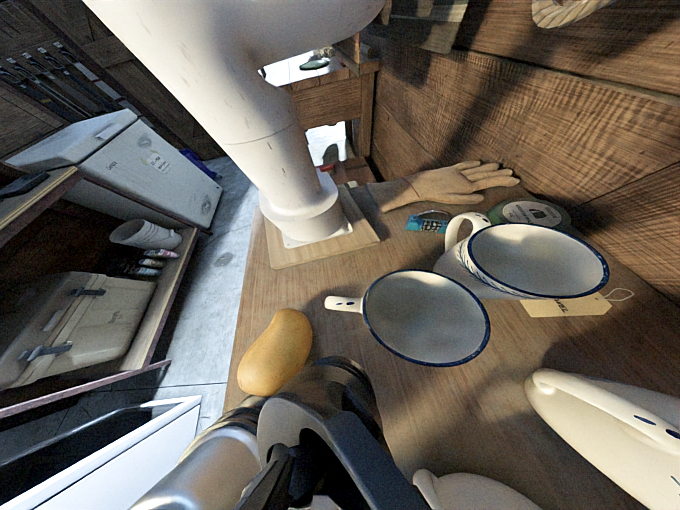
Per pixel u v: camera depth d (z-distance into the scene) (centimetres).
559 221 19.8
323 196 20.8
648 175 16.8
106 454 51.2
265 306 23.8
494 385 15.7
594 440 9.7
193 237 127.9
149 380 91.3
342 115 83.8
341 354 19.1
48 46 134.5
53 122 107.8
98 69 142.7
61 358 66.0
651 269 17.7
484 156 33.0
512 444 13.7
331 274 24.8
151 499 8.2
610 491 11.9
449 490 11.2
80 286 74.3
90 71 150.7
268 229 29.8
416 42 35.1
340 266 25.2
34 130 99.8
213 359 91.6
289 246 26.3
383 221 28.5
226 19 7.1
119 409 80.9
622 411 8.0
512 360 16.5
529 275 15.4
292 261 25.2
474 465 13.5
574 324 17.1
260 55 8.9
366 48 65.6
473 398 15.5
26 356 57.7
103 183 84.8
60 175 71.4
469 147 35.8
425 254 24.0
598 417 9.9
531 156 25.6
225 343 95.2
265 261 28.1
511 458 13.4
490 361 16.7
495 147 30.5
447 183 27.4
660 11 14.3
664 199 16.1
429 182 28.6
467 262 13.0
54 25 120.3
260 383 14.2
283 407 5.5
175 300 116.7
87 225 111.3
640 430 7.6
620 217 18.9
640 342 15.6
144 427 61.3
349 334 20.1
